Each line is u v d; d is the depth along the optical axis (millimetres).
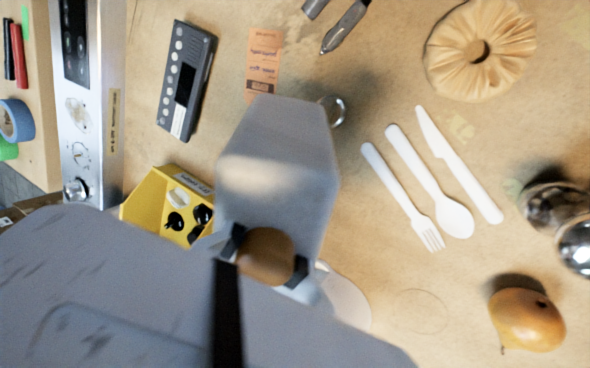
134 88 549
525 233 328
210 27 439
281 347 109
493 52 281
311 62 385
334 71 375
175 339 89
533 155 306
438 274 385
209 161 514
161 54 497
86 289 84
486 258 353
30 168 743
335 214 430
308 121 226
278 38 395
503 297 321
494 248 346
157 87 522
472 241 355
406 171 368
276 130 195
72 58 527
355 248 430
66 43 523
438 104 332
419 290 403
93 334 78
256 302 118
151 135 563
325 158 171
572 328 333
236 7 412
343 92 377
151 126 557
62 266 85
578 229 211
